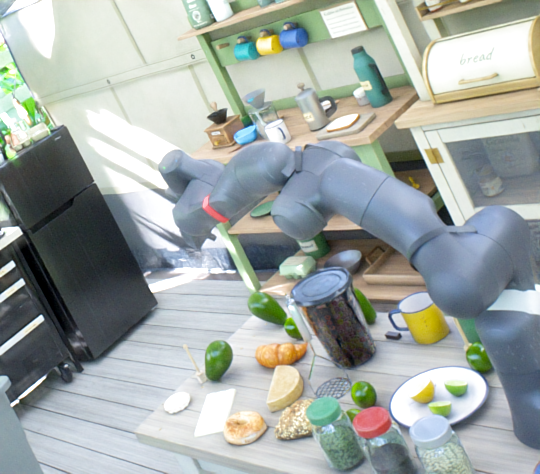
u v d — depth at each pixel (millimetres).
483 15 3197
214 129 3925
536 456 1516
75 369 4702
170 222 5211
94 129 5362
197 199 2058
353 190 1602
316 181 1701
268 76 4112
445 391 1786
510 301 1518
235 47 3993
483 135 2917
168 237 5287
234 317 4381
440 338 1958
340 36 3619
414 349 1975
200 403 2194
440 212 3733
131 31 4663
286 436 1880
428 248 1506
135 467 3569
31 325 4466
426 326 1955
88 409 4217
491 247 1481
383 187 1585
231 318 4386
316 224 1681
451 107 2982
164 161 2140
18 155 4594
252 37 3985
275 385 2052
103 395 4277
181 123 4734
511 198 2956
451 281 1445
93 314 4642
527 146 2828
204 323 4477
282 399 2000
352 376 1992
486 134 2907
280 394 2012
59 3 5029
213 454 1979
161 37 4516
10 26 5522
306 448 1833
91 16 4878
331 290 1996
